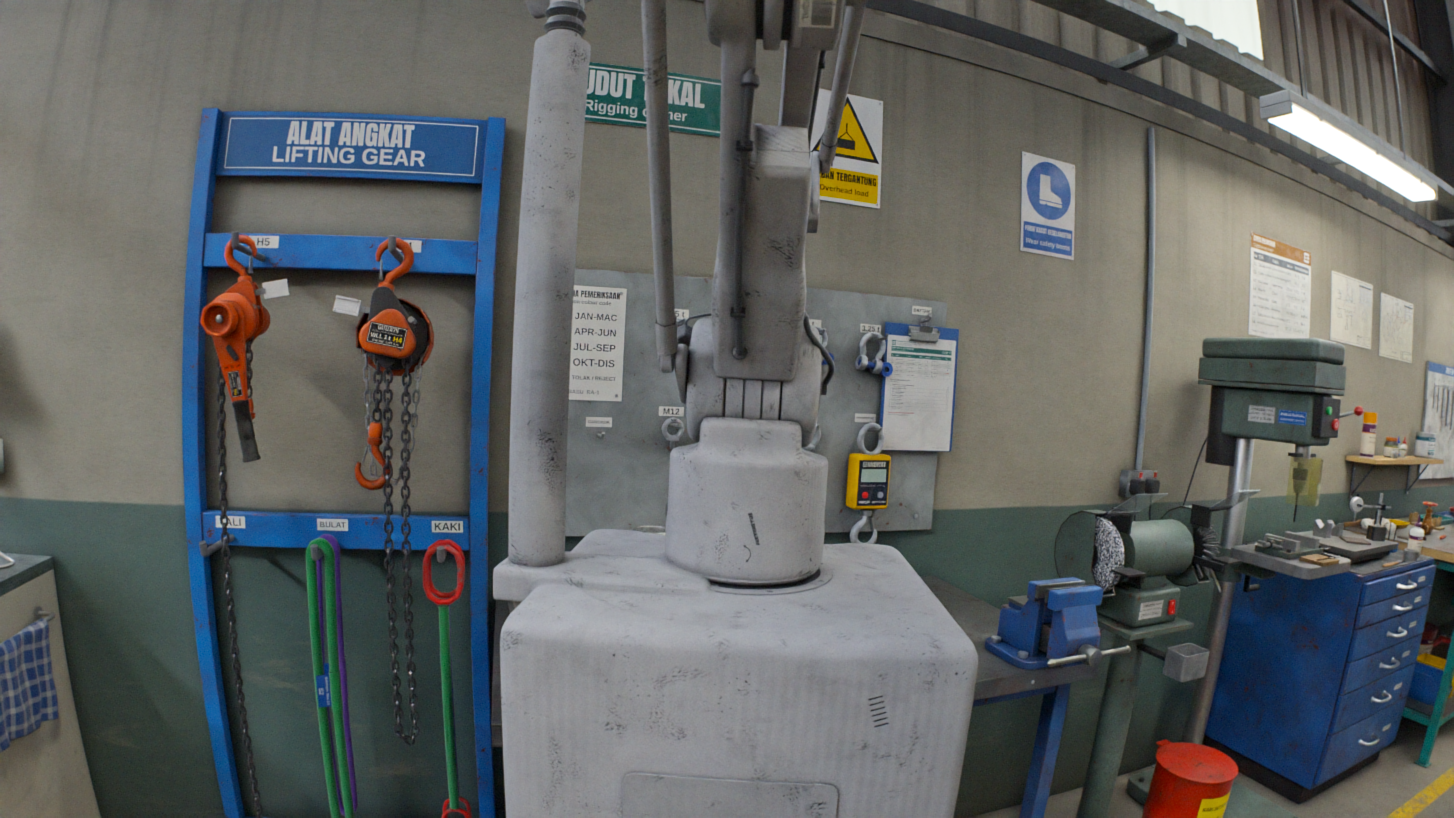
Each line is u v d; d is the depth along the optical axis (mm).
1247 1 2547
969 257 1932
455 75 1516
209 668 1432
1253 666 2277
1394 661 1996
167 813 1459
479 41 1522
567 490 1658
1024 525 2075
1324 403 1743
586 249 1645
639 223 1673
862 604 603
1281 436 1868
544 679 510
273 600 1513
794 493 626
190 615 1456
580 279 1619
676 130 1671
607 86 1614
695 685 506
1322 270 2447
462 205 1555
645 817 515
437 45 1496
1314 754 1965
